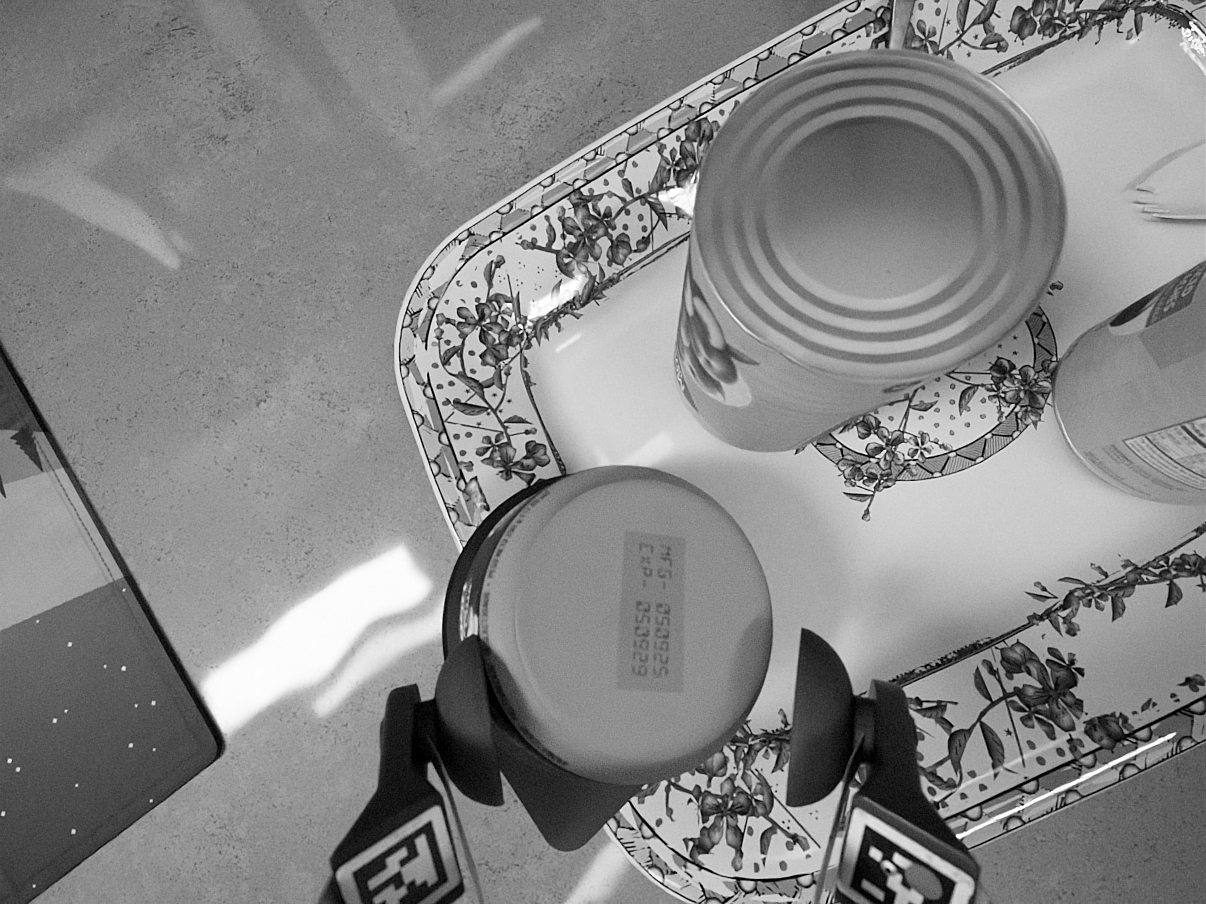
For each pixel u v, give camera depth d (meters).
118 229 0.250
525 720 0.120
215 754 0.212
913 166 0.108
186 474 0.231
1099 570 0.181
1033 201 0.105
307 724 0.213
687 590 0.129
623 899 0.194
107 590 0.225
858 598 0.193
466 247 0.194
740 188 0.111
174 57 0.260
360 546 0.220
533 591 0.120
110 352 0.243
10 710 0.222
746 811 0.169
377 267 0.236
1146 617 0.168
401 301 0.233
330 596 0.219
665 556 0.131
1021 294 0.103
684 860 0.162
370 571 0.219
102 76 0.263
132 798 0.213
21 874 0.213
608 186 0.195
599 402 0.211
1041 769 0.157
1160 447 0.159
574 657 0.118
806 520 0.198
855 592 0.193
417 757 0.116
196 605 0.224
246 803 0.211
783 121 0.112
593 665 0.118
